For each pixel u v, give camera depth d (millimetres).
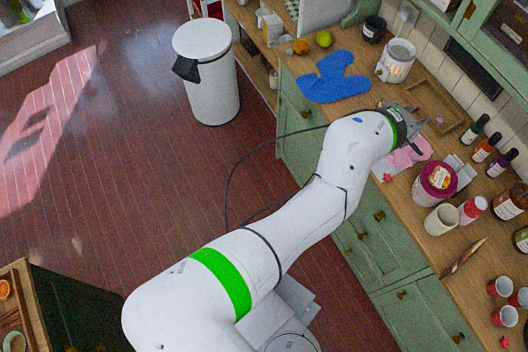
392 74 1136
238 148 2060
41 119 2191
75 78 2341
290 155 1773
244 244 511
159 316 402
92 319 1194
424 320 1153
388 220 1088
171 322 399
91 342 1076
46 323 872
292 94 1356
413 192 974
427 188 887
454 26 768
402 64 1083
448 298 930
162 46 2445
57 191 1954
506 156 919
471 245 924
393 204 983
